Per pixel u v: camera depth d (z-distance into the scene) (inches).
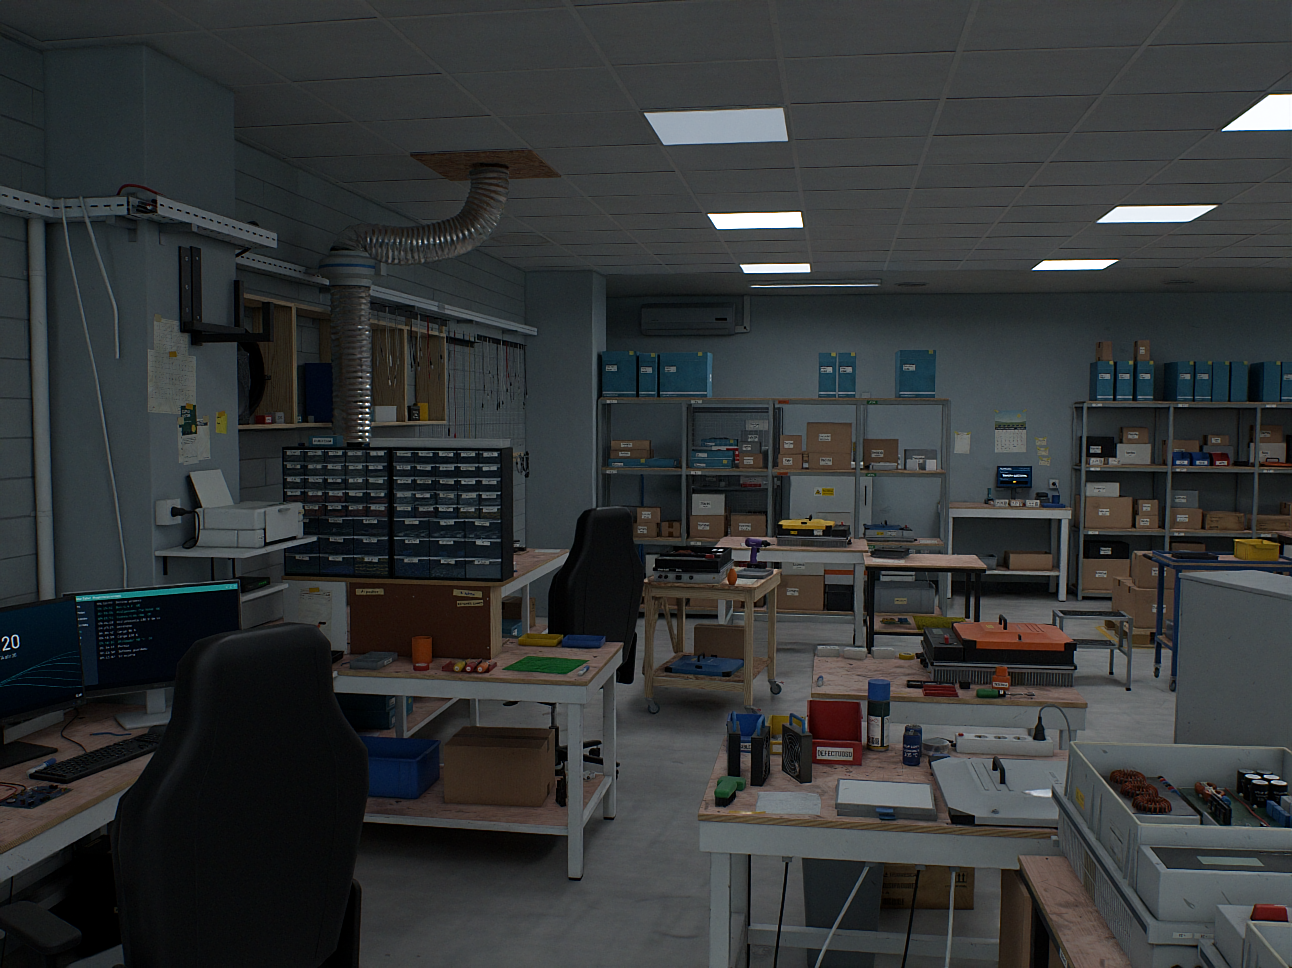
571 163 221.70
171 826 84.78
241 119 187.72
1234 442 440.10
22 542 148.43
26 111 147.43
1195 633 122.47
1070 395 448.69
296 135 198.78
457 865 177.83
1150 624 347.08
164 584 155.00
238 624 151.38
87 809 115.18
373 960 146.25
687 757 235.01
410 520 184.39
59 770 122.20
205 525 156.87
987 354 452.67
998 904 163.69
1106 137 197.47
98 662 141.16
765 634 367.16
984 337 452.42
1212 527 427.69
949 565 295.09
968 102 176.26
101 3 133.19
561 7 135.46
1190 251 332.55
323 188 235.52
